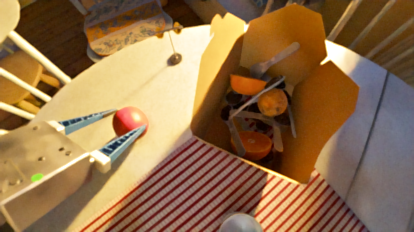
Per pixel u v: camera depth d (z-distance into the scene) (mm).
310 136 251
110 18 792
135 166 325
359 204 305
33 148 162
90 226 289
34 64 734
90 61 1254
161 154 332
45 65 424
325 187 313
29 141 168
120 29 770
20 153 152
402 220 295
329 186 314
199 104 236
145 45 405
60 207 299
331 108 228
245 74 382
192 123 236
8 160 142
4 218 127
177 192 310
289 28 265
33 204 137
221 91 320
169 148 336
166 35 413
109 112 293
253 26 292
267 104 273
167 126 348
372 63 399
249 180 318
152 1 820
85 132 342
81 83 375
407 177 319
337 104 219
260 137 307
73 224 291
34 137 174
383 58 843
